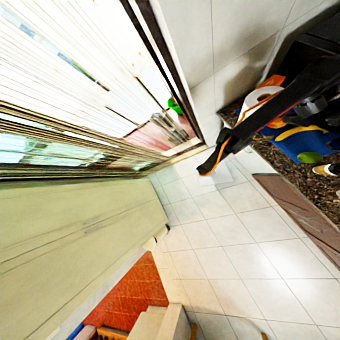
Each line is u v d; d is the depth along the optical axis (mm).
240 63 425
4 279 442
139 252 1305
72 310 519
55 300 501
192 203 1500
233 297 1139
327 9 342
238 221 1242
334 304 873
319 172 423
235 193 1305
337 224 404
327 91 291
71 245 646
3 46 749
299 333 919
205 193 1453
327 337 859
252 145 568
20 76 941
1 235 494
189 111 714
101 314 1794
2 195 563
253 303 1069
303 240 1006
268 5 288
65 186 805
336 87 277
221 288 1195
